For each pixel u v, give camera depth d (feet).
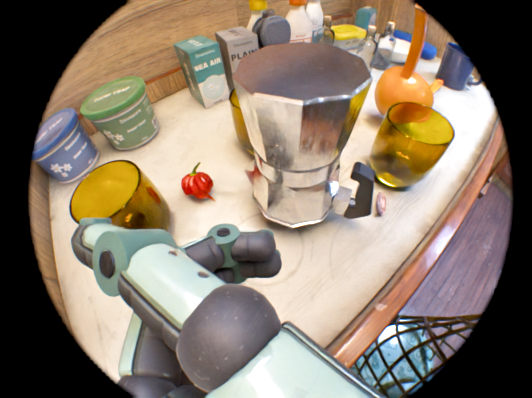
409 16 1.619
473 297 2.915
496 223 3.598
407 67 0.797
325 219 0.810
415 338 2.273
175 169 1.007
